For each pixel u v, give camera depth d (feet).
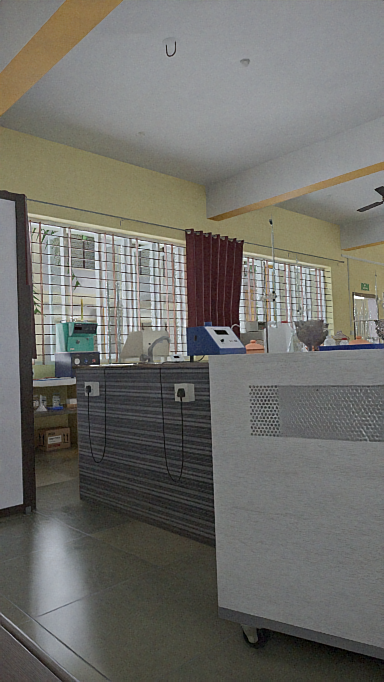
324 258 31.057
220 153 20.670
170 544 8.090
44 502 10.790
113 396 9.922
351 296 33.779
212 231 24.732
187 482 8.332
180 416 8.454
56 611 6.043
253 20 12.489
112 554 7.762
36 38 10.352
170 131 18.484
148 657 5.041
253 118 17.706
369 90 16.072
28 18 10.450
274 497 4.849
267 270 27.692
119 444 9.778
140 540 8.318
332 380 4.568
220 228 25.144
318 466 4.627
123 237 21.050
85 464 10.714
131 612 5.955
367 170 18.704
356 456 4.450
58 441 17.418
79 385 10.881
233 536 5.075
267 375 4.900
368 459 4.396
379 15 12.464
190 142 19.500
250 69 14.645
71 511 10.071
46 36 10.301
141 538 8.410
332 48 13.766
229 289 24.813
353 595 4.451
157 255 22.881
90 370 10.548
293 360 4.762
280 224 28.648
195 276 23.502
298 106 16.957
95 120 17.411
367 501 4.397
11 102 12.863
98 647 5.249
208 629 5.520
